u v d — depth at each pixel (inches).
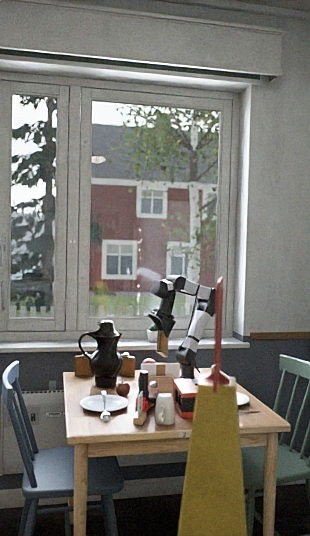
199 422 45.59
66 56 94.57
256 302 106.43
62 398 95.32
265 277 106.61
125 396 78.72
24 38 90.22
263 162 105.41
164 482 103.38
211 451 45.21
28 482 72.09
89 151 103.90
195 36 96.73
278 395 91.26
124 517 94.73
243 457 82.41
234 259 111.32
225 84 104.63
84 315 105.10
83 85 102.91
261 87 104.61
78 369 89.79
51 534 88.65
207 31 97.18
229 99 109.57
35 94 101.34
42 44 90.91
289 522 94.38
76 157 103.22
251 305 106.22
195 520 45.05
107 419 67.33
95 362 82.18
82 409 72.09
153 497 102.49
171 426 66.19
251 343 106.59
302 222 107.85
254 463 80.23
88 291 105.26
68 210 103.34
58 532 89.32
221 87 106.67
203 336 110.60
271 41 99.99
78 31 92.13
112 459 80.44
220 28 97.70
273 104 105.33
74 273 104.14
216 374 42.29
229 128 109.95
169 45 95.75
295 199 107.28
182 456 100.61
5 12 89.36
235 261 111.29
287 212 107.03
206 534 44.79
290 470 78.02
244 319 106.03
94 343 101.03
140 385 70.47
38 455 81.28
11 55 92.30
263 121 105.03
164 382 79.37
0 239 100.65
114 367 82.23
